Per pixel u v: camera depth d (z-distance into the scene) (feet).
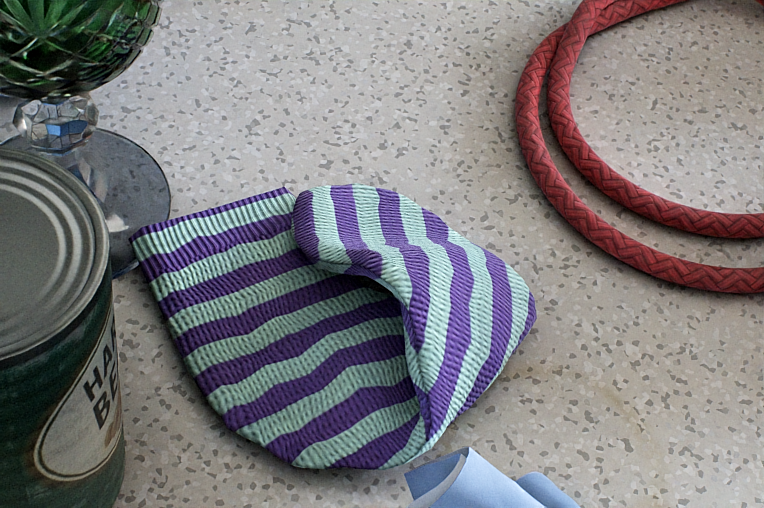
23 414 1.104
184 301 1.500
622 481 1.447
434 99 1.782
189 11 1.839
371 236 1.565
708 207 1.712
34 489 1.202
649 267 1.612
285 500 1.390
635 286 1.618
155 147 1.676
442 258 1.478
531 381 1.516
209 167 1.665
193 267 1.529
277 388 1.440
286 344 1.475
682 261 1.610
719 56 1.896
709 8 1.960
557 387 1.515
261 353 1.468
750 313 1.611
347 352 1.458
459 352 1.417
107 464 1.288
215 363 1.451
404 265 1.440
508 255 1.628
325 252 1.498
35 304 1.077
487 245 1.634
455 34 1.867
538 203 1.686
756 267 1.658
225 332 1.481
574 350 1.549
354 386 1.429
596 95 1.820
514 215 1.669
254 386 1.440
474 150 1.731
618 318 1.585
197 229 1.559
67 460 1.201
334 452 1.392
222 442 1.425
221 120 1.717
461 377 1.413
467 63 1.832
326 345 1.469
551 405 1.499
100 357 1.153
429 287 1.430
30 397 1.090
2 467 1.153
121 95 1.726
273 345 1.474
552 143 1.754
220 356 1.459
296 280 1.534
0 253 1.105
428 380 1.384
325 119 1.738
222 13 1.843
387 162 1.702
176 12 1.835
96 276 1.092
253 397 1.431
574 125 1.738
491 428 1.471
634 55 1.879
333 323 1.494
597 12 1.845
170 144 1.682
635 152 1.760
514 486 1.210
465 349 1.424
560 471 1.447
